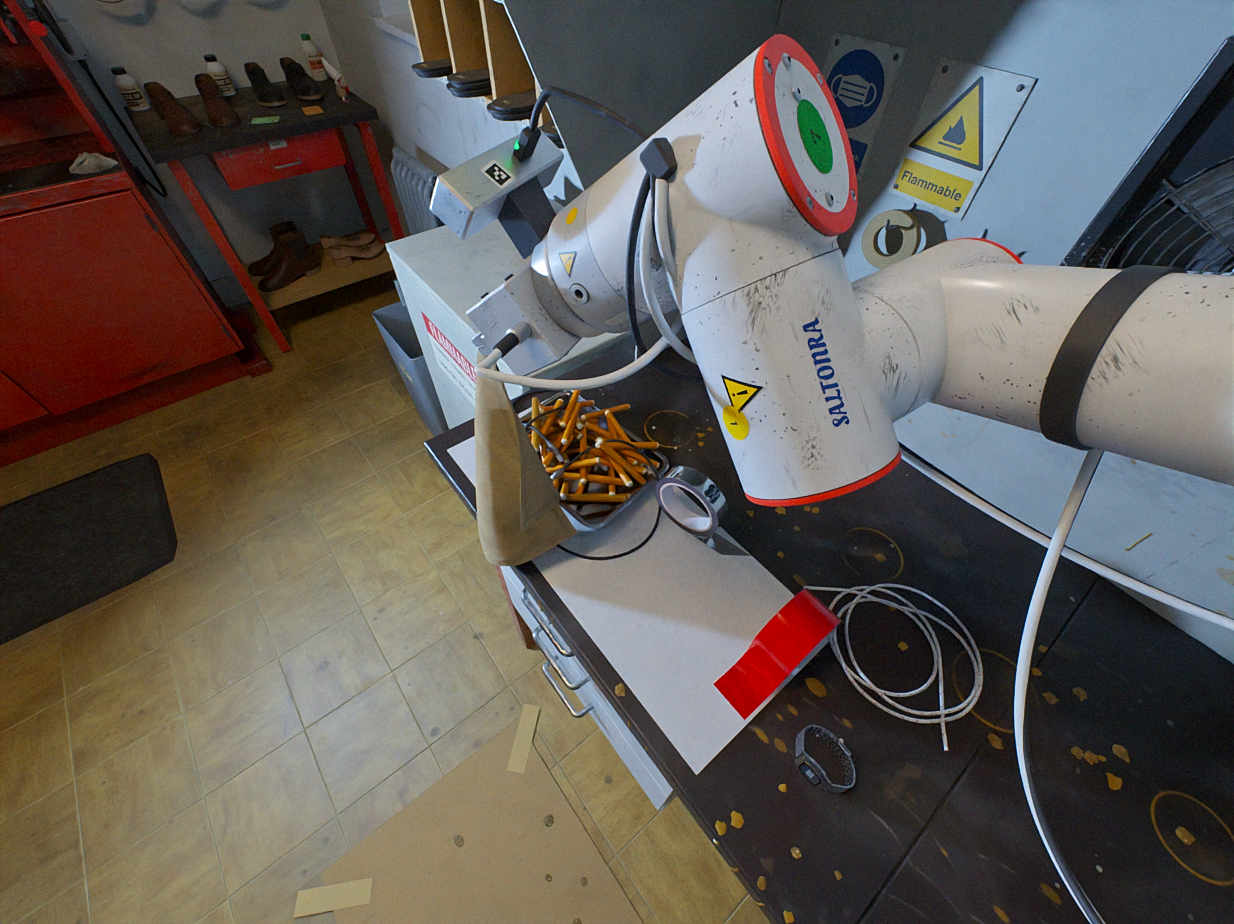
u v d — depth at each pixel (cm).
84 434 198.1
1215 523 55.8
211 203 225.0
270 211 240.1
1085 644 62.0
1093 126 48.8
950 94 56.0
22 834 119.9
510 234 30.9
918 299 25.0
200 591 159.0
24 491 181.8
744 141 19.1
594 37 53.3
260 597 158.1
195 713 137.0
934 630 62.7
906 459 31.9
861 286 25.9
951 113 56.7
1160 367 19.0
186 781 127.1
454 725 136.3
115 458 191.9
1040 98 50.8
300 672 144.2
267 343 237.0
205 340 198.7
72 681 141.6
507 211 29.7
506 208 29.6
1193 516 57.0
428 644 149.8
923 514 73.7
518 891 114.6
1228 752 54.7
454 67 93.4
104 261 166.7
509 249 119.4
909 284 25.6
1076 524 67.1
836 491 23.2
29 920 110.5
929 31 55.0
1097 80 47.2
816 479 23.2
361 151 248.3
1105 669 60.1
